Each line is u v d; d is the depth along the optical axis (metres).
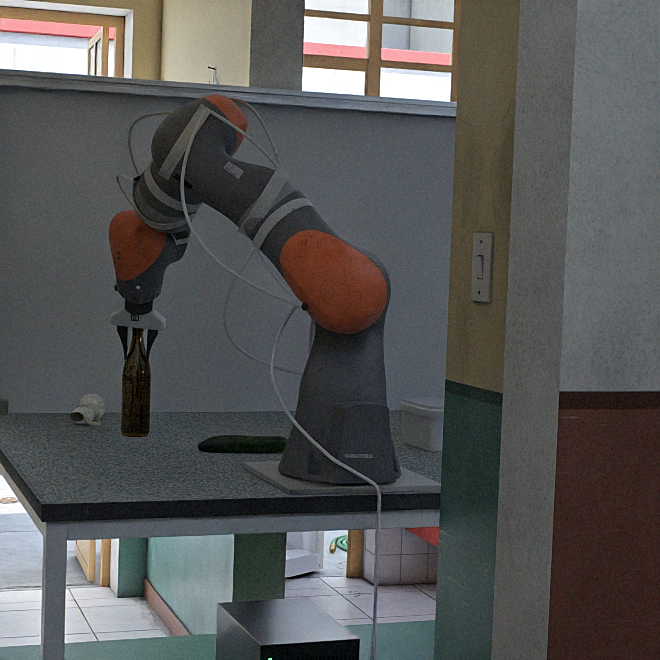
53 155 3.551
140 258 3.018
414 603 5.022
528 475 1.707
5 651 3.509
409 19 5.295
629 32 1.631
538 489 1.681
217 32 4.087
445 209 3.924
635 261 1.655
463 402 2.384
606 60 1.624
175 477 2.707
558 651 1.659
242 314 3.747
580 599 1.663
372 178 3.844
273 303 3.774
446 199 3.923
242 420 3.584
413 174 3.884
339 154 3.807
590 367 1.646
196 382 3.718
